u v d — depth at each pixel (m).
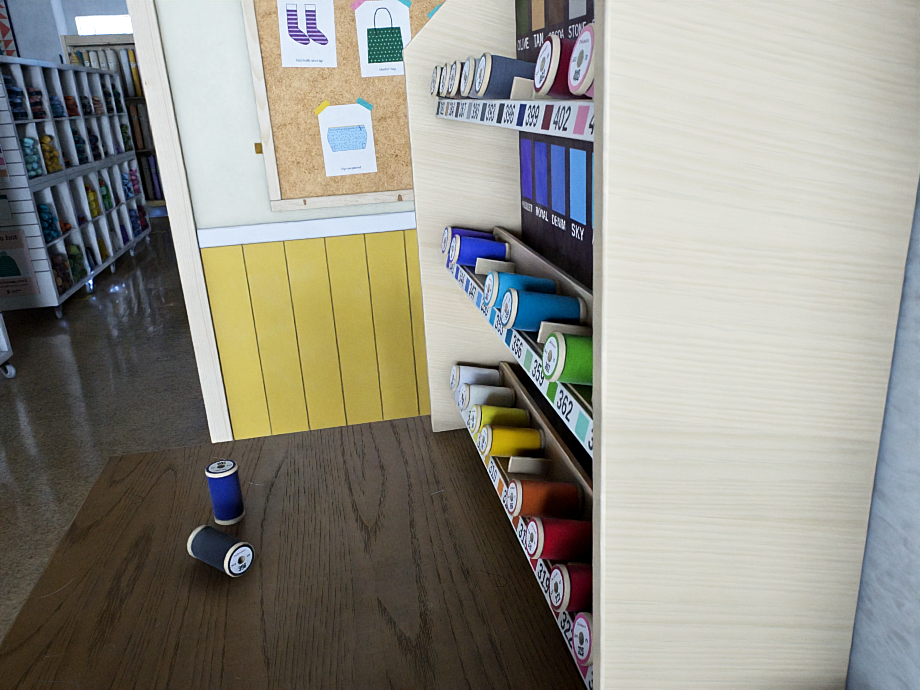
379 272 2.069
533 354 0.508
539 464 0.688
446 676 0.532
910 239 0.286
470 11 0.763
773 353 0.290
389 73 1.902
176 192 1.894
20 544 2.376
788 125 0.261
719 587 0.323
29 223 4.695
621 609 0.317
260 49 1.831
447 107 0.723
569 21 0.615
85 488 2.700
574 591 0.484
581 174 0.628
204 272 1.984
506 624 0.579
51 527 2.461
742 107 0.255
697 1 0.241
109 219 6.474
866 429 0.310
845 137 0.266
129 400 3.488
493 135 0.807
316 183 1.956
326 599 0.621
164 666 0.559
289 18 1.820
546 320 0.540
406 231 2.046
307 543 0.700
